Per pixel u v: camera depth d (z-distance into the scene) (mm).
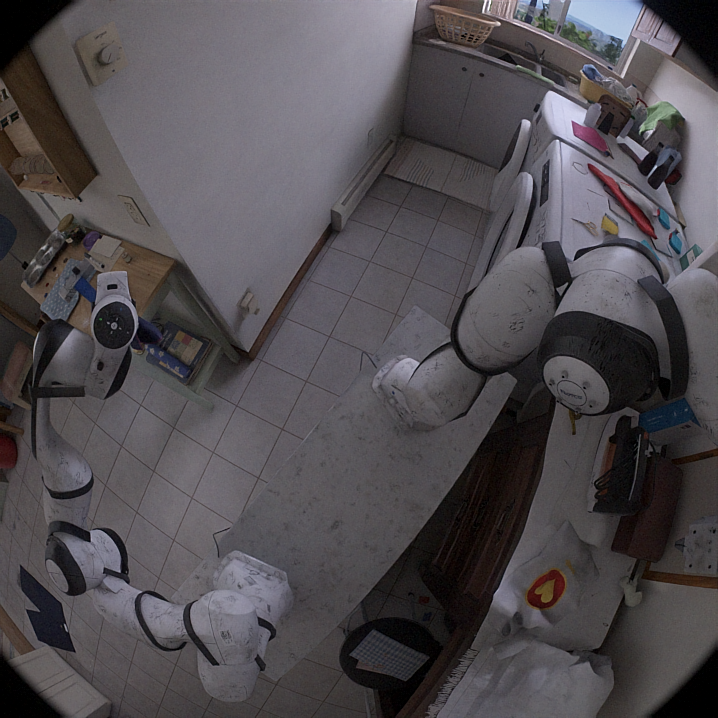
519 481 828
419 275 1779
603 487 615
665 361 190
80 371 395
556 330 240
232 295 1176
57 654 811
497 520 844
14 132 390
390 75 1452
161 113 485
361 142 1624
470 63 1421
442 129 2028
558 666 447
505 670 523
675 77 668
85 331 763
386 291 1737
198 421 1480
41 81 226
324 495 809
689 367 168
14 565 1019
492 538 807
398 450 853
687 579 409
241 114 720
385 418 881
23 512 1188
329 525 783
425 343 956
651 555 522
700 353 153
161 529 1289
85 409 1464
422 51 1467
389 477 829
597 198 785
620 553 588
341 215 1711
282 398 1532
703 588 333
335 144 1356
